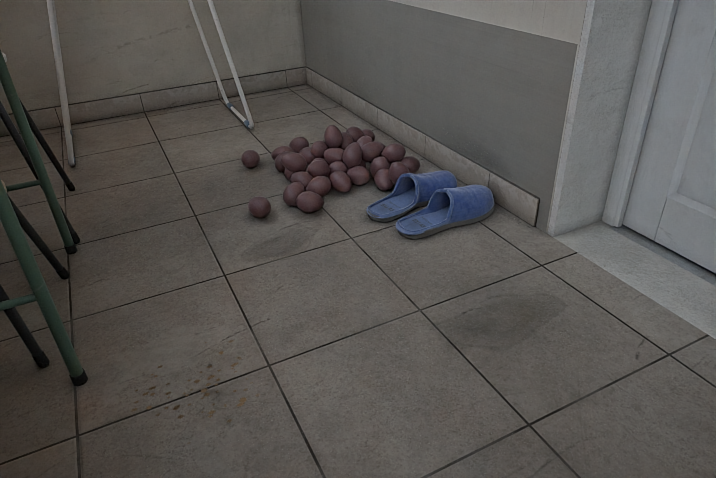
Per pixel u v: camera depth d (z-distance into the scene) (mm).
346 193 1585
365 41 1954
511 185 1414
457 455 818
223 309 1143
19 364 1025
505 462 805
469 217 1391
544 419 869
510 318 1082
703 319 1057
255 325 1095
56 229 1469
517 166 1385
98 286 1233
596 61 1125
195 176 1731
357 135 1756
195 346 1049
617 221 1345
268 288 1201
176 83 2336
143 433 877
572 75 1147
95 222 1494
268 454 833
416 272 1230
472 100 1480
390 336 1051
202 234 1415
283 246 1349
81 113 2215
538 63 1225
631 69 1184
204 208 1540
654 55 1143
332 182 1565
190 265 1292
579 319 1071
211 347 1044
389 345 1029
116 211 1546
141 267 1293
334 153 1649
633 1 1094
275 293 1184
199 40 2298
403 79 1784
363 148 1642
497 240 1333
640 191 1282
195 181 1699
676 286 1149
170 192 1638
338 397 925
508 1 1258
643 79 1181
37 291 859
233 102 2394
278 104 2343
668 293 1130
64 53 2099
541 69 1222
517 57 1280
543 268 1224
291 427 875
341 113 2206
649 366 957
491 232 1366
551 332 1042
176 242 1386
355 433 860
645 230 1298
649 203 1268
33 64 2070
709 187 1139
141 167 1811
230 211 1518
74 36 2088
